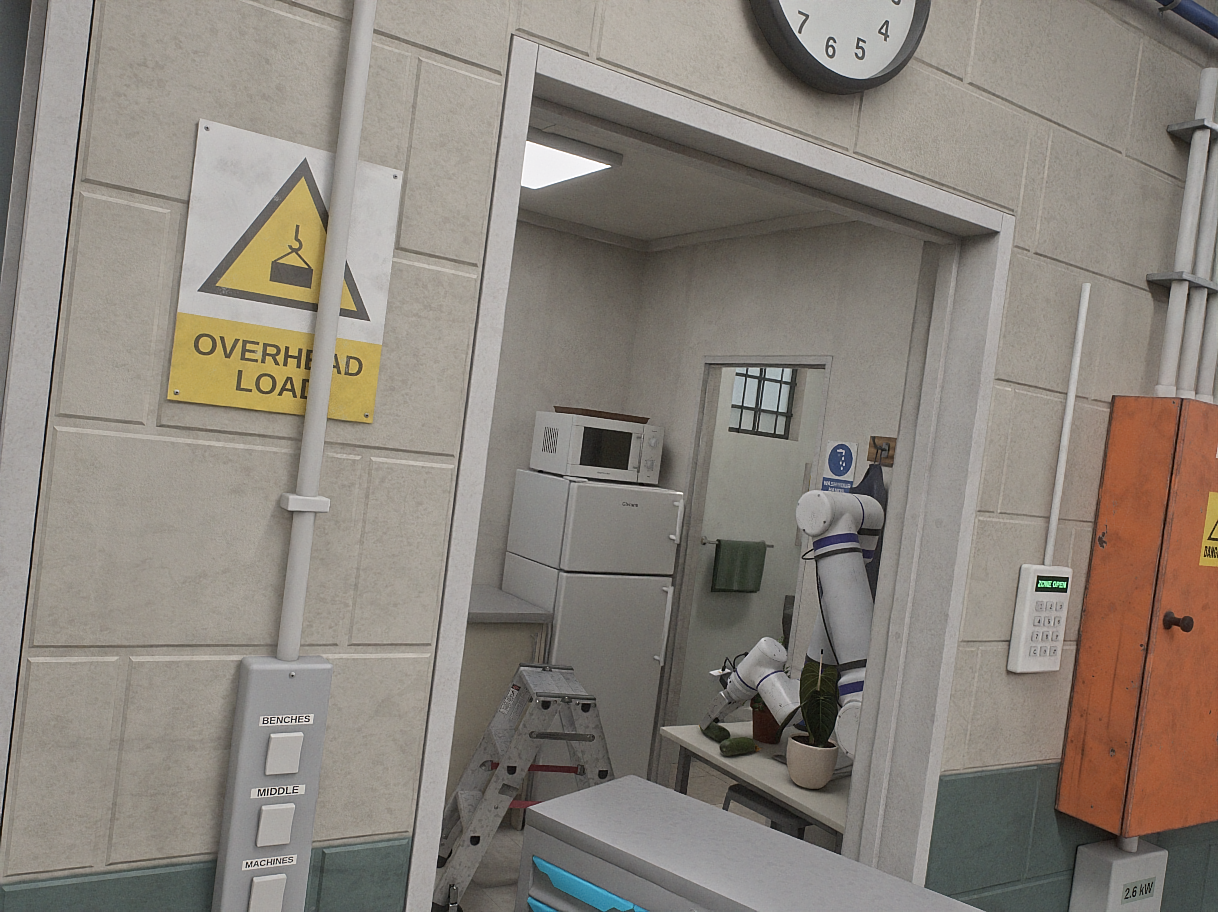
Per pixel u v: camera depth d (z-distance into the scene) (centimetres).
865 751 160.3
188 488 91.3
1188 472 157.8
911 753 152.8
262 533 95.2
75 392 85.8
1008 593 156.8
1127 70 161.1
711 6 117.1
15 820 86.2
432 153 100.7
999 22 143.8
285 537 96.4
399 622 103.3
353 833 102.7
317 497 95.3
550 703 333.2
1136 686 158.6
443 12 100.0
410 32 98.4
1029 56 148.0
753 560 526.6
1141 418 161.9
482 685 395.4
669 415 456.3
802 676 286.5
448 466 104.8
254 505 94.6
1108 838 178.3
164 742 92.1
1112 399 166.3
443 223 102.0
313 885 101.2
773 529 544.7
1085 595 167.1
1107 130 159.7
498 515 455.4
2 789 85.5
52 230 83.7
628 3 111.2
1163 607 157.4
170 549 90.9
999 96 145.3
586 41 108.8
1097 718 163.4
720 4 117.8
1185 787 166.0
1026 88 148.2
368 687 102.2
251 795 92.9
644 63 113.0
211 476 92.3
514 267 448.6
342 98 95.5
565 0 107.0
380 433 100.4
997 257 148.2
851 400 363.3
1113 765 160.5
